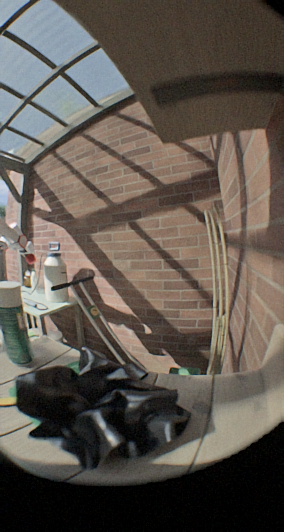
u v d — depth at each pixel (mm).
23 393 92
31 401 90
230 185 558
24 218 1627
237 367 265
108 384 165
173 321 846
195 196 877
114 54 104
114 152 1188
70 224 1327
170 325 850
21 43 529
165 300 894
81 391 151
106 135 1244
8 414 82
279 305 159
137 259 1018
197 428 59
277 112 116
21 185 1647
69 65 764
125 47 95
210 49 78
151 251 979
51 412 96
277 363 75
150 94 157
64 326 1268
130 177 1101
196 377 177
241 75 92
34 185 1660
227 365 376
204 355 693
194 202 877
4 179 1464
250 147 271
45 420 75
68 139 1472
